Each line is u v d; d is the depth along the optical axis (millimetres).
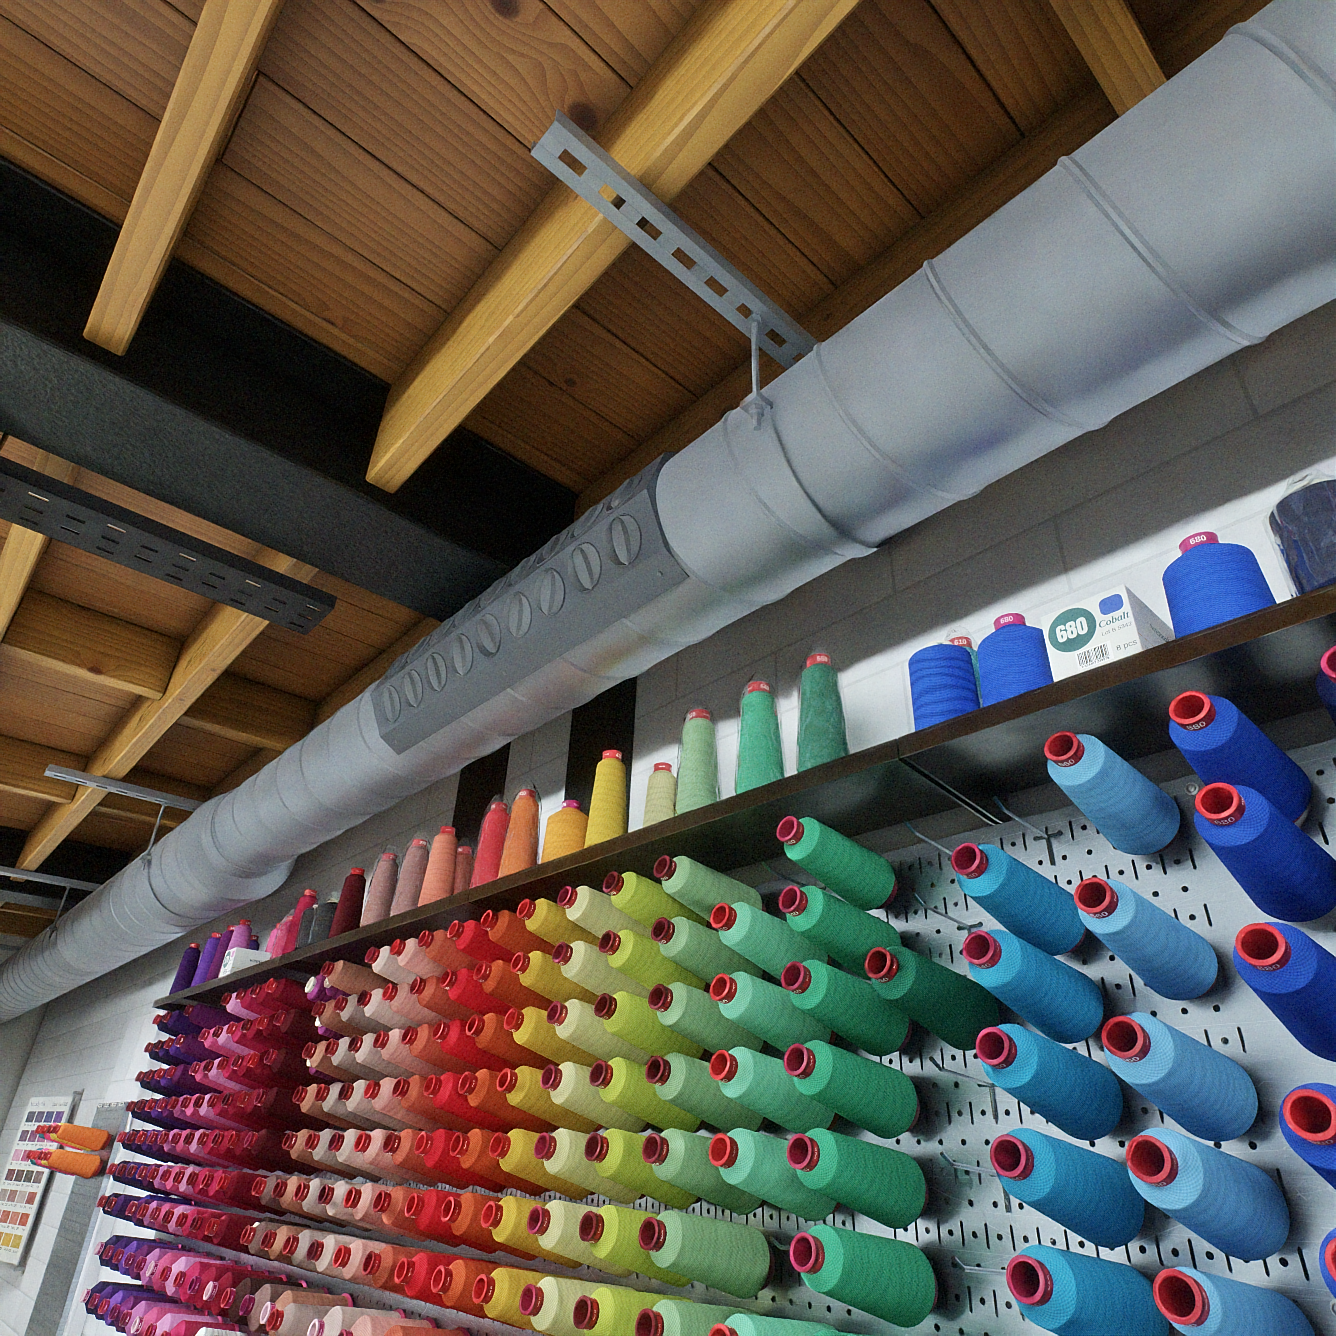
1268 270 655
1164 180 657
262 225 1152
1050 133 991
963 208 1060
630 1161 973
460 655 1321
